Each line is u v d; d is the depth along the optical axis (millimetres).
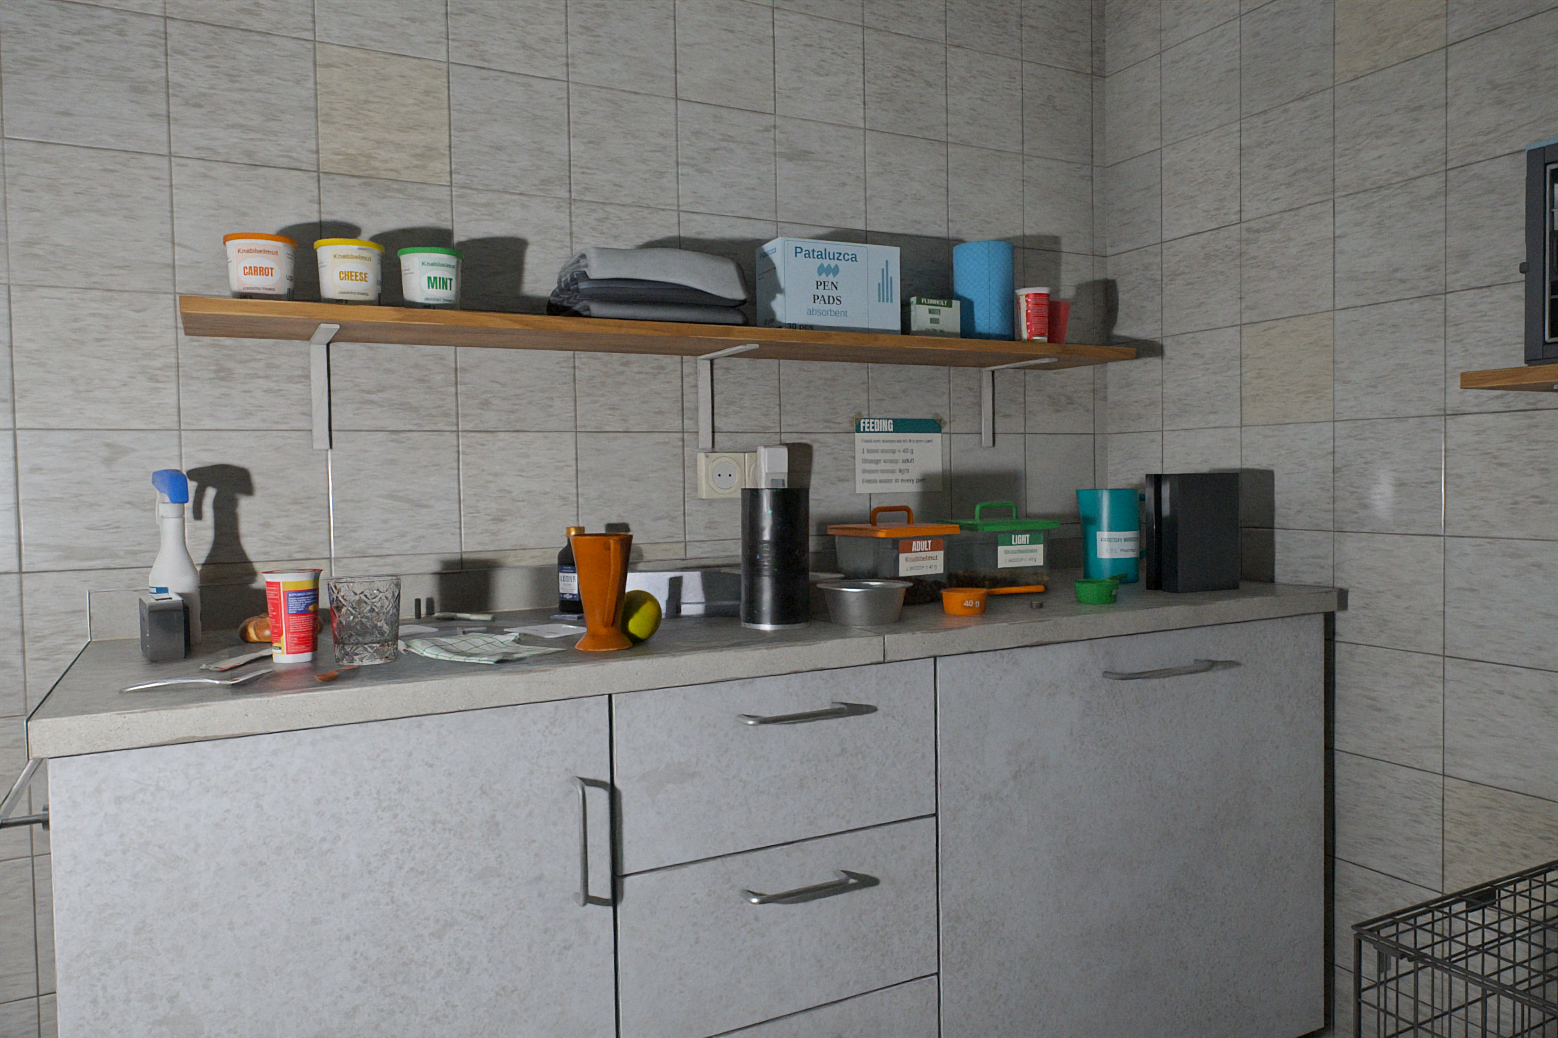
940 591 1679
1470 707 1753
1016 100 2303
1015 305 2314
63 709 1059
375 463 1715
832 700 1447
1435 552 1796
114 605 1536
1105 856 1686
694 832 1356
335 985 1162
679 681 1320
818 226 2083
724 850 1376
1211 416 2191
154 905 1081
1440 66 1765
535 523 1837
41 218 1502
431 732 1203
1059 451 2381
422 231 1740
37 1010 1521
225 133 1606
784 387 2056
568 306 1727
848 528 1803
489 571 1783
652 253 1699
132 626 1547
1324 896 1998
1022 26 2306
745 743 1387
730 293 1726
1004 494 2311
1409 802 1849
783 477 1981
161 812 1082
